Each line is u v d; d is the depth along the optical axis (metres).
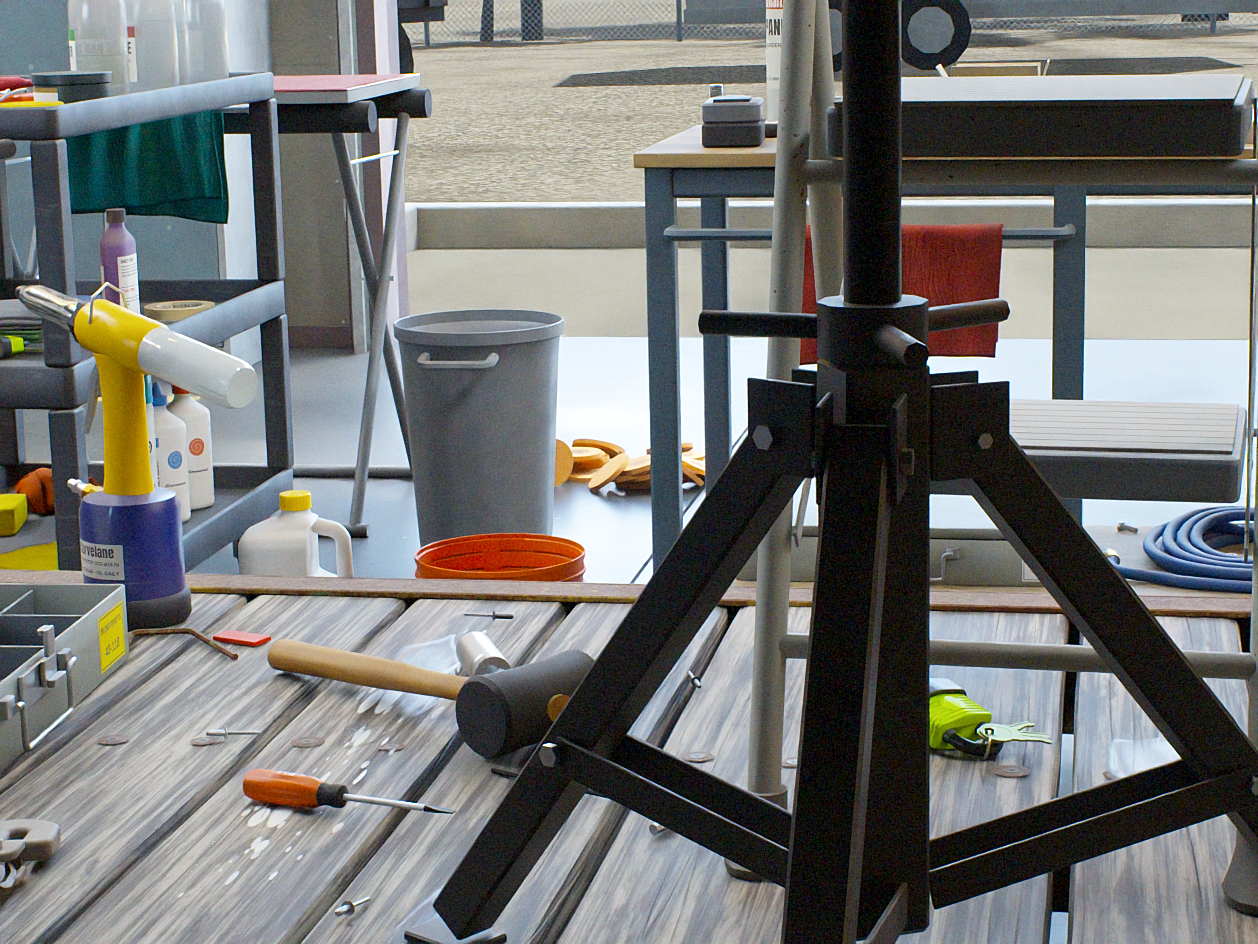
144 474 2.185
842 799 1.083
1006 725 1.868
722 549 1.272
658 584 1.306
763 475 1.247
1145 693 1.271
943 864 1.287
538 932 1.505
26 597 2.076
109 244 4.014
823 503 1.149
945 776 1.756
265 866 1.612
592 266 8.796
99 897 1.594
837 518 1.143
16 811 1.729
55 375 3.552
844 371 1.188
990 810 1.686
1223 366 6.456
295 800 1.710
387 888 1.569
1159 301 7.635
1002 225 3.182
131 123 3.755
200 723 1.918
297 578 2.333
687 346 6.981
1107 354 6.684
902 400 1.169
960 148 1.586
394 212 4.994
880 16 1.164
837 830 1.077
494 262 8.973
